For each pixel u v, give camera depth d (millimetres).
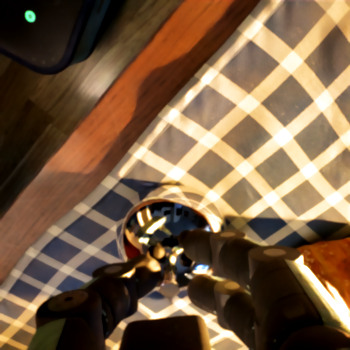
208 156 217
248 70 187
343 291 222
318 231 252
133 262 179
